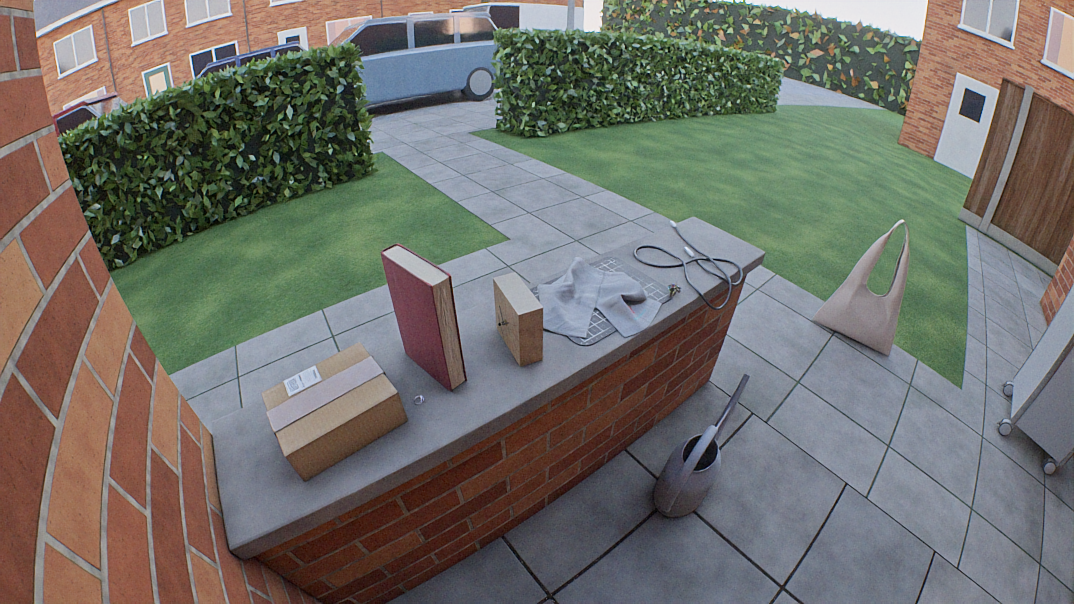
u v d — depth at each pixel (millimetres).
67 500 152
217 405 1247
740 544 950
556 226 2446
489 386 700
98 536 171
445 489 712
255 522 450
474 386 699
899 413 1272
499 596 855
